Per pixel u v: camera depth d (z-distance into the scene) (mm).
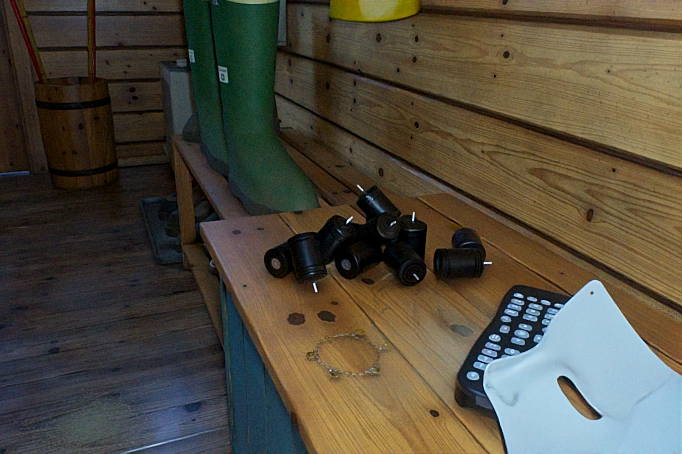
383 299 613
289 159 999
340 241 641
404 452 408
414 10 934
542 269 690
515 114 797
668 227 599
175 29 2510
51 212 2086
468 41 873
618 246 663
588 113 678
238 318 761
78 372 1223
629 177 636
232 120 1011
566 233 737
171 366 1249
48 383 1183
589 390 419
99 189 2336
